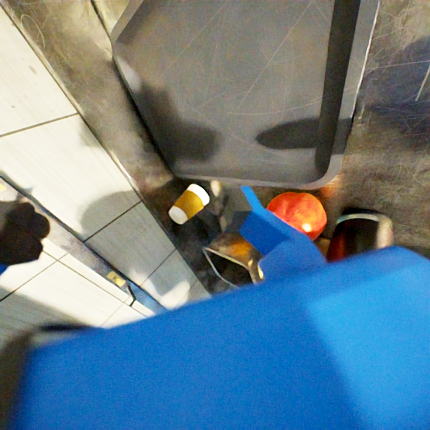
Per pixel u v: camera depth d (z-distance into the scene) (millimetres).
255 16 152
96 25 261
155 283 474
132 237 394
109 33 271
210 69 207
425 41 112
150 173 379
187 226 503
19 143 236
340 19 124
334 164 177
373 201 194
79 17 245
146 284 451
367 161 173
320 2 126
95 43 264
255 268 342
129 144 332
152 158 375
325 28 132
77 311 336
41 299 290
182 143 335
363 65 123
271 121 203
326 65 145
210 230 541
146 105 319
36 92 239
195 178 360
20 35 219
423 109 130
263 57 168
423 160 148
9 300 260
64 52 241
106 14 251
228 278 471
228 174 298
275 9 142
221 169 309
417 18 109
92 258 326
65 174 281
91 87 271
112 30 240
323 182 197
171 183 428
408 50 118
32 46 228
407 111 136
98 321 373
